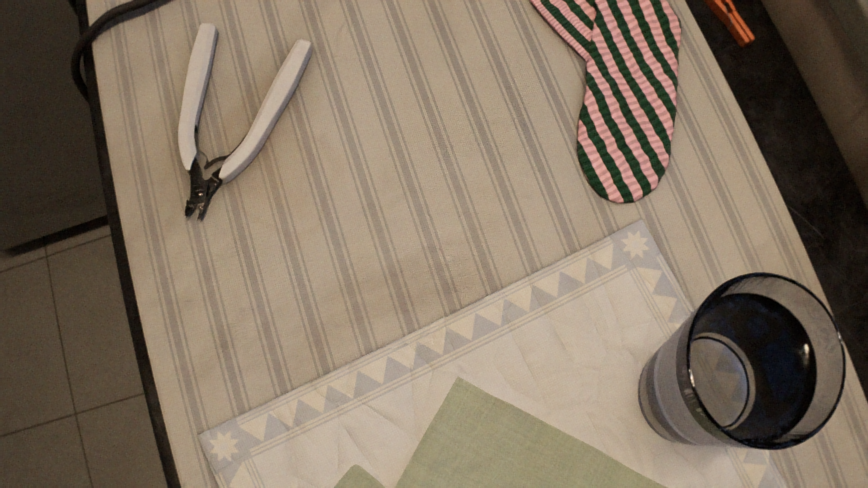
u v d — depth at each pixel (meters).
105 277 1.344
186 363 0.447
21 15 0.781
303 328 0.455
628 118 0.496
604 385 0.446
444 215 0.478
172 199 0.478
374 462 0.431
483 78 0.508
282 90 0.490
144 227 0.472
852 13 0.442
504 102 0.502
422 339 0.453
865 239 0.492
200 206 0.468
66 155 1.080
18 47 0.826
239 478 0.426
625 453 0.435
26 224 1.224
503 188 0.484
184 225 0.473
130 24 0.518
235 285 0.462
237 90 0.502
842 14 0.452
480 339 0.454
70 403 1.273
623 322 0.458
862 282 0.482
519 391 0.445
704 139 0.498
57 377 1.286
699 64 0.515
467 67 0.510
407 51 0.513
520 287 0.464
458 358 0.450
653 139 0.492
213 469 0.427
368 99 0.501
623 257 0.470
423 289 0.464
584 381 0.447
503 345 0.453
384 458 0.432
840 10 0.453
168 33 0.515
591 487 0.425
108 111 0.496
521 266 0.469
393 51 0.513
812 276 0.470
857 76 0.471
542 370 0.449
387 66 0.509
